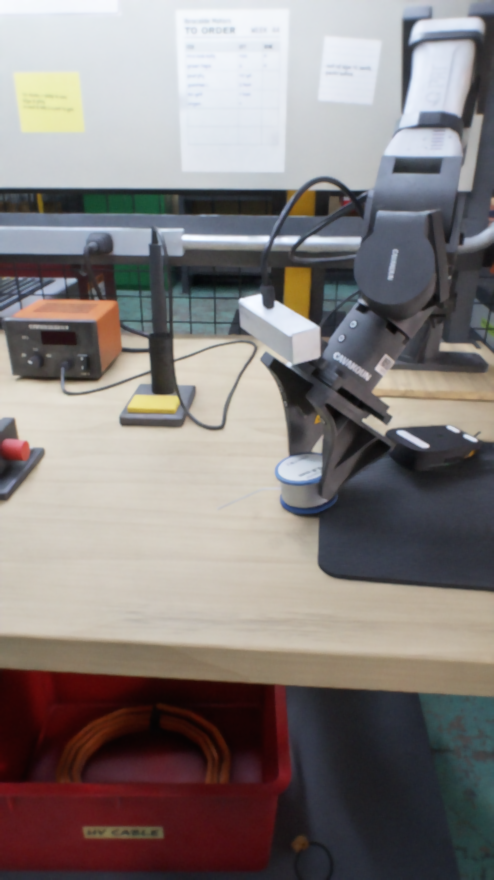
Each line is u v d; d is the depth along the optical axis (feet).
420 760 3.728
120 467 2.094
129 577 1.557
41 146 3.072
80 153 3.075
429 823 3.377
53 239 3.183
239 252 3.236
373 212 1.635
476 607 1.460
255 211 18.395
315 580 1.549
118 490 1.953
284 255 3.227
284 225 3.160
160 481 2.007
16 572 1.573
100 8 2.794
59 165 3.106
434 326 2.799
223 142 3.006
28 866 3.102
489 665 1.314
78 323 2.724
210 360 3.155
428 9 1.878
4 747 3.328
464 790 4.096
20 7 2.813
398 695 4.174
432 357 2.874
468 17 1.834
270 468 2.092
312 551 1.661
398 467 2.067
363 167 3.014
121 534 1.730
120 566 1.598
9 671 3.437
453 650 1.334
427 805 3.471
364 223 1.670
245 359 3.173
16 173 3.138
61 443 2.262
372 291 1.414
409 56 1.880
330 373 1.562
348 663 1.339
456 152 1.630
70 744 3.670
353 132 2.949
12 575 1.562
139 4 2.778
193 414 2.514
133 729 3.869
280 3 2.740
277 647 1.341
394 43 2.777
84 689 4.031
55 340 2.765
